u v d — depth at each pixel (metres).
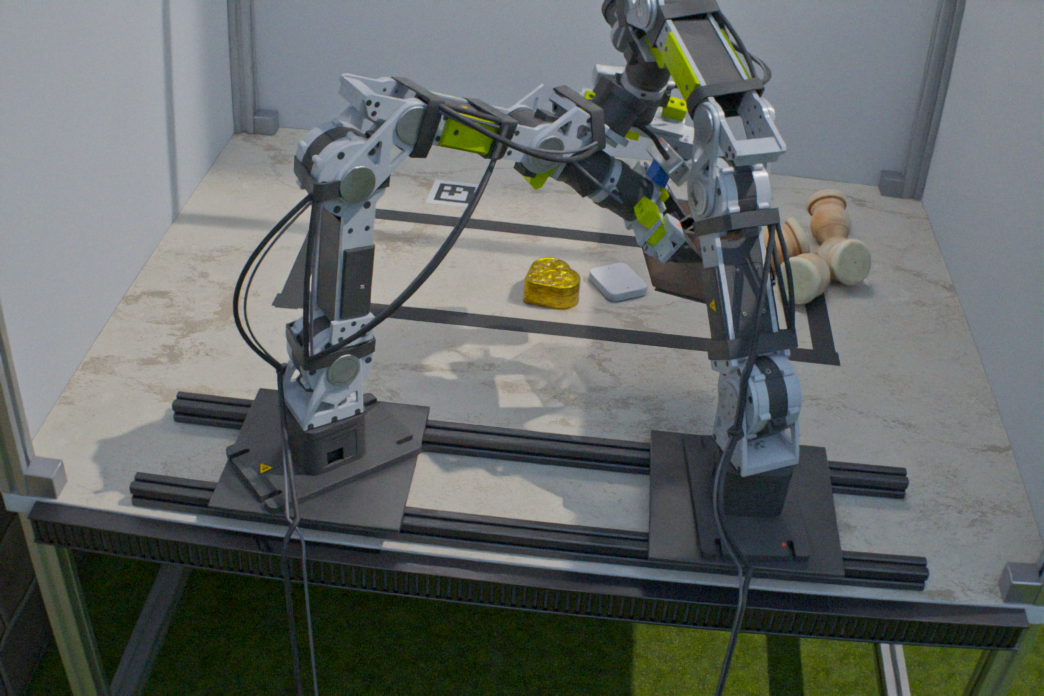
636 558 1.363
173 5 1.817
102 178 1.628
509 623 2.254
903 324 1.821
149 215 1.835
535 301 1.798
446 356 1.684
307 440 1.366
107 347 1.654
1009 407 1.607
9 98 1.312
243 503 1.363
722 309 1.327
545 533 1.363
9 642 1.946
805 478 1.456
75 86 1.495
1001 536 1.435
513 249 1.933
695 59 1.318
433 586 1.358
